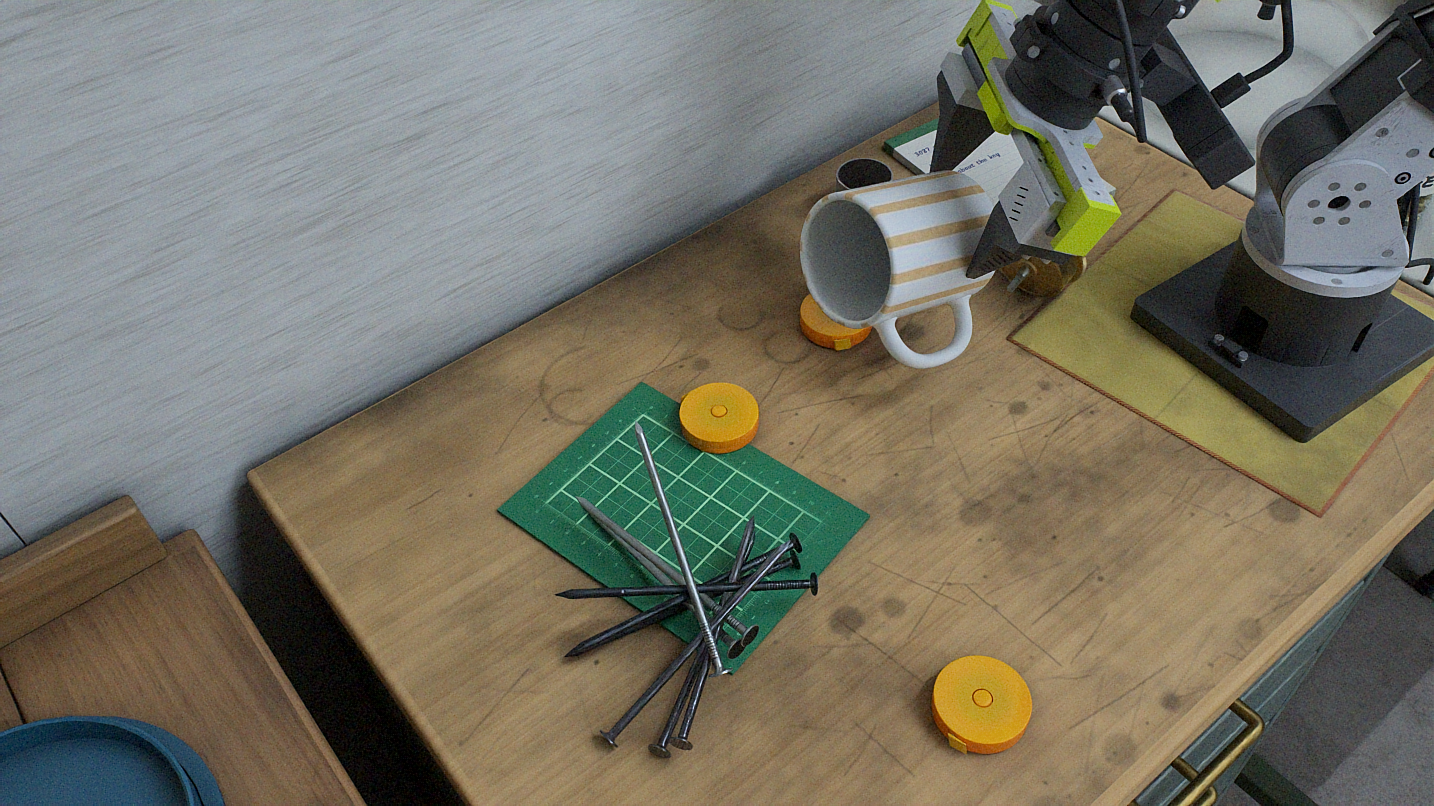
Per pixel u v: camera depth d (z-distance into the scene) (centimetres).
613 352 79.2
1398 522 68.0
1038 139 64.7
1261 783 133.9
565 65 72.3
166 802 60.5
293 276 68.5
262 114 61.5
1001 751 59.3
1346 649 165.1
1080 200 60.7
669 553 67.7
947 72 71.9
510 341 80.2
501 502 70.9
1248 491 69.8
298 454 73.9
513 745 60.3
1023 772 58.5
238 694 65.0
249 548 78.8
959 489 70.5
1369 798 150.8
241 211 63.9
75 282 60.2
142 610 68.8
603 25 72.4
